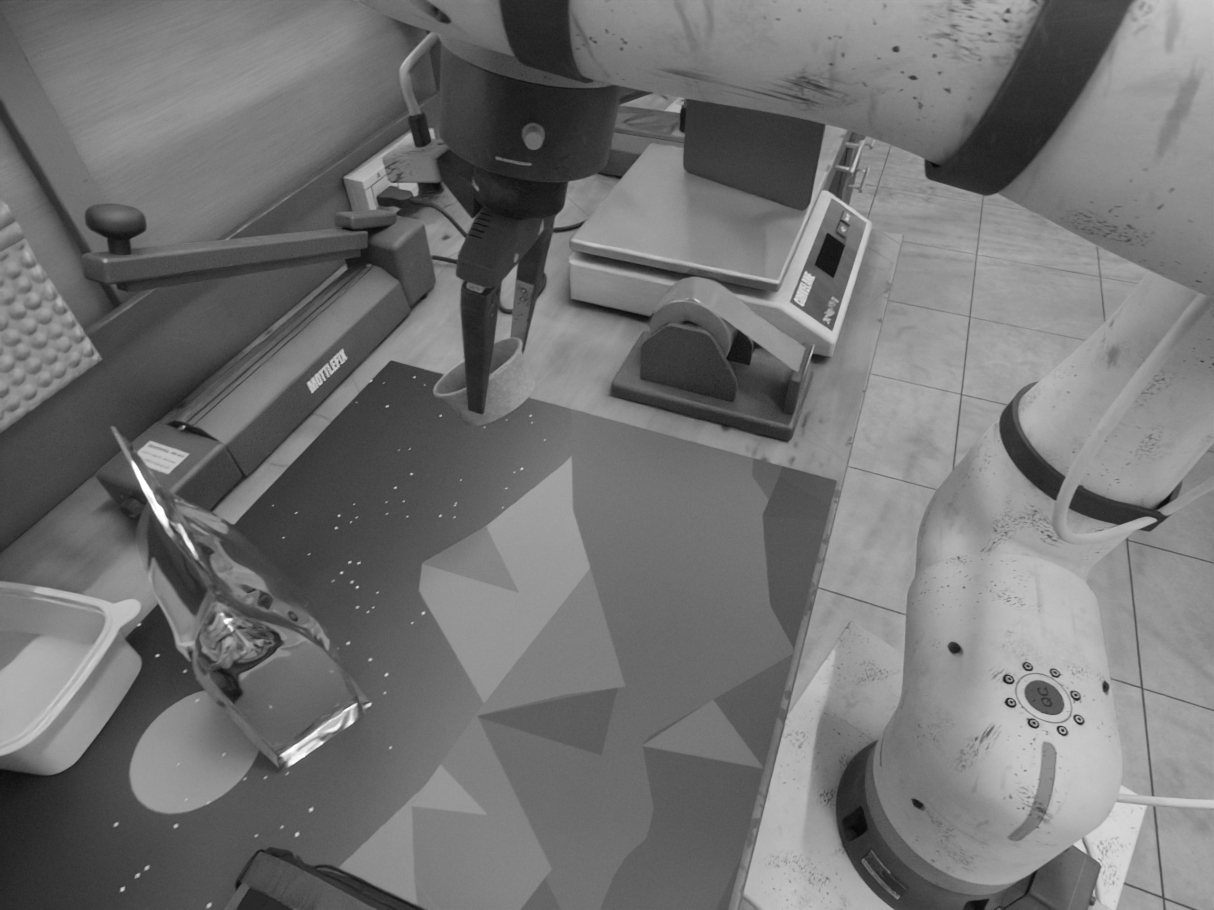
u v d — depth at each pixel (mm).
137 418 795
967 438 1981
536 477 754
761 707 582
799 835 643
